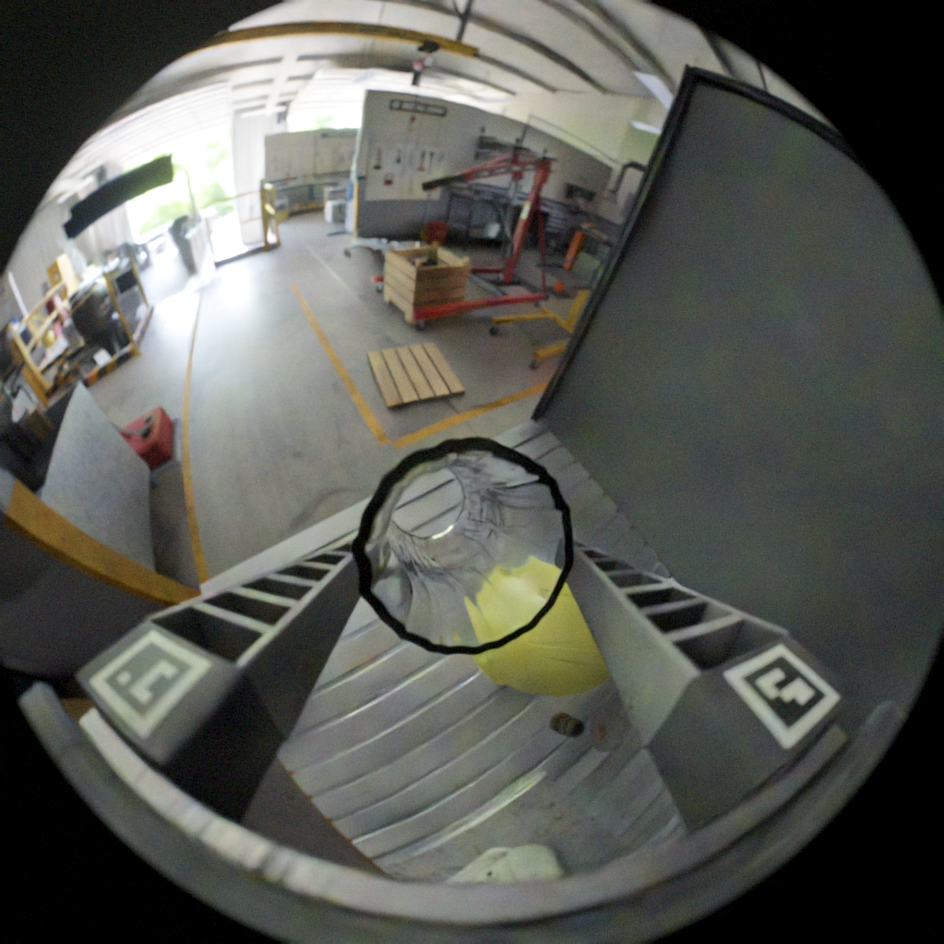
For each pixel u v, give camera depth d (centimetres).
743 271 22.2
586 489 62.6
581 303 218.0
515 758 31.9
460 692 37.3
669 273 31.6
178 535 100.8
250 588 5.6
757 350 26.0
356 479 139.3
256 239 645.5
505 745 33.1
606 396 52.9
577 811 25.0
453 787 27.9
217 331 186.6
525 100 356.1
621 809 25.1
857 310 9.7
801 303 17.1
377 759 28.9
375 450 150.3
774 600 32.7
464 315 244.6
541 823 23.7
